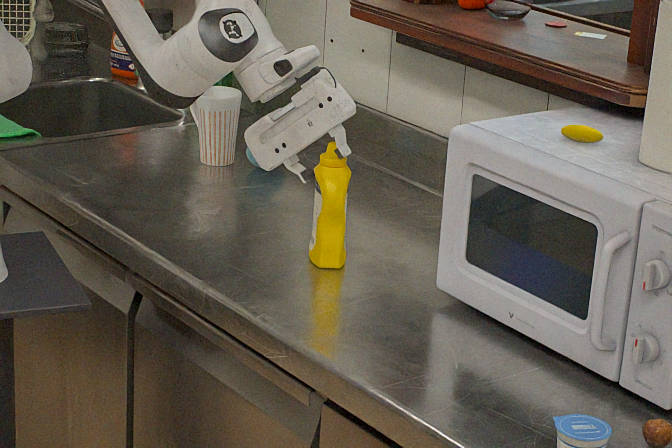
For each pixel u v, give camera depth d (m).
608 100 2.156
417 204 2.587
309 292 2.178
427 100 2.642
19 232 2.737
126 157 2.746
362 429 1.942
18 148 2.762
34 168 2.653
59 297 2.318
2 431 2.435
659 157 1.930
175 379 2.333
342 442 1.983
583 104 2.311
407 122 2.696
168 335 2.337
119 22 2.187
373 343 2.018
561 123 2.130
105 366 2.527
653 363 1.840
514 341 2.052
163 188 2.589
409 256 2.342
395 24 2.520
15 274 2.397
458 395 1.881
